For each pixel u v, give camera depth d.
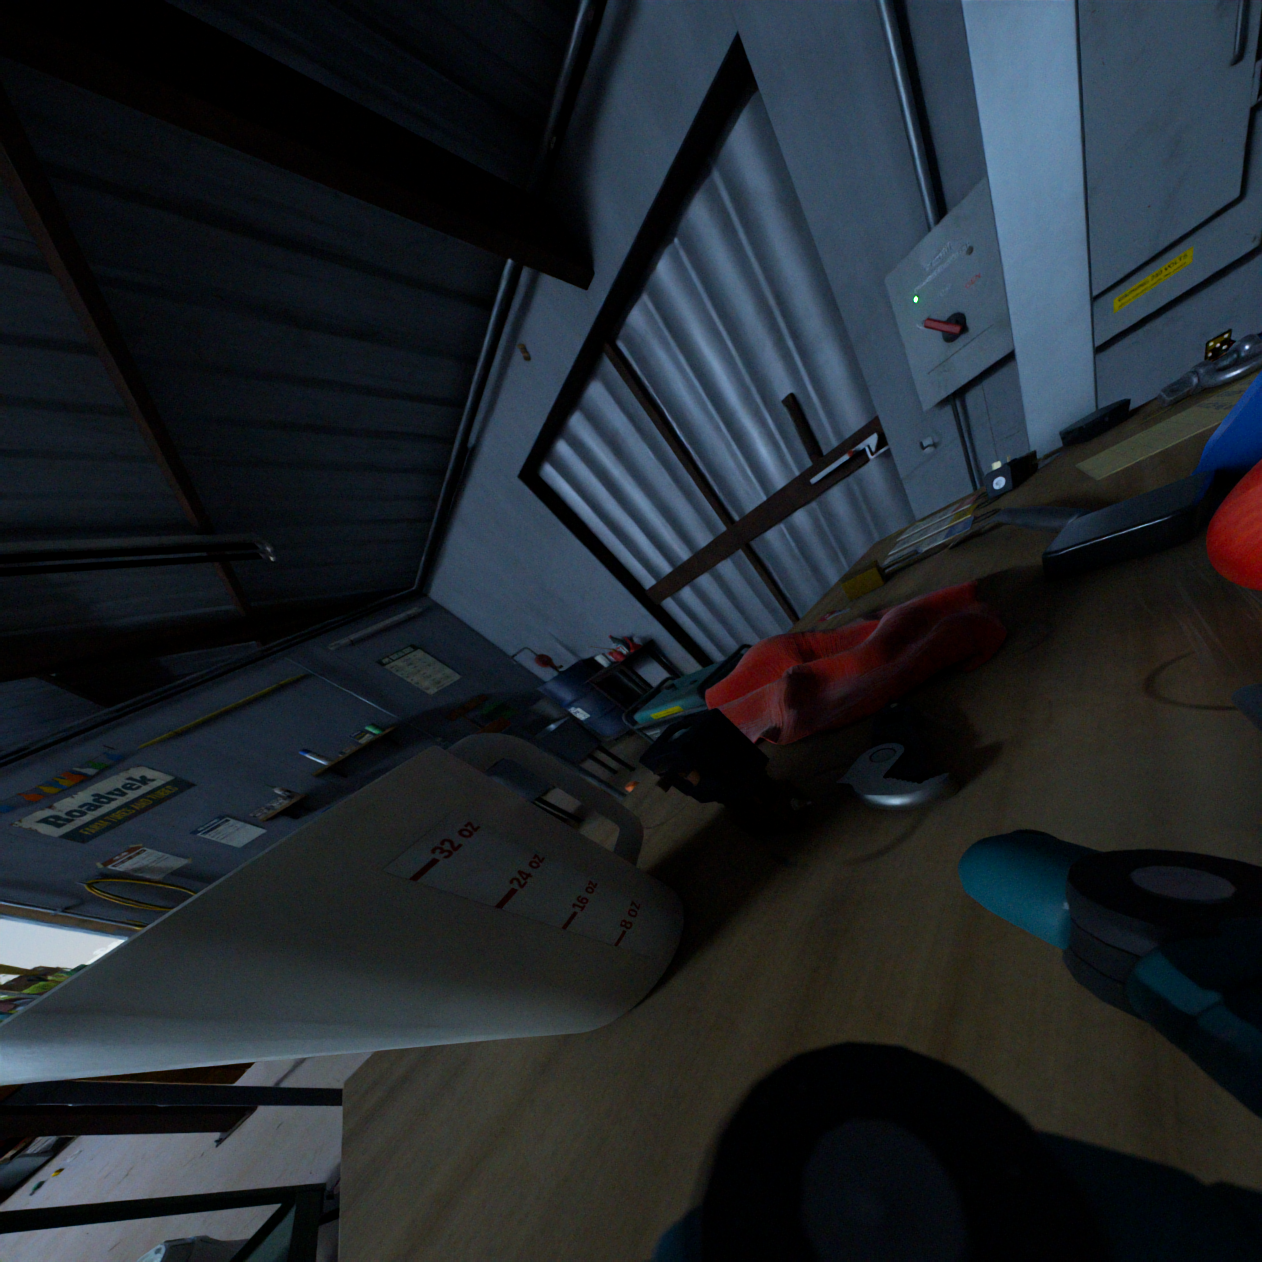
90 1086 0.407
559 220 1.422
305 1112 1.729
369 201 1.104
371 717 3.558
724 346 1.685
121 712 2.667
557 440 2.265
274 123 0.936
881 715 0.214
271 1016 0.093
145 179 1.069
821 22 0.991
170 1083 0.478
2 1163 3.291
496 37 1.073
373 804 0.097
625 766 3.124
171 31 0.835
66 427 1.527
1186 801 0.113
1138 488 0.307
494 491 2.546
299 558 2.779
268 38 0.950
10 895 2.386
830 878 0.160
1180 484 0.225
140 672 3.389
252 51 0.914
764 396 1.782
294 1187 1.048
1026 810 0.138
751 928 0.161
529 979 0.125
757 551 2.468
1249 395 0.250
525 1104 0.152
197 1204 0.928
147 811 2.729
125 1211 0.862
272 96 0.935
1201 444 0.310
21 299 1.183
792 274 1.448
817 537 2.256
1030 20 0.351
